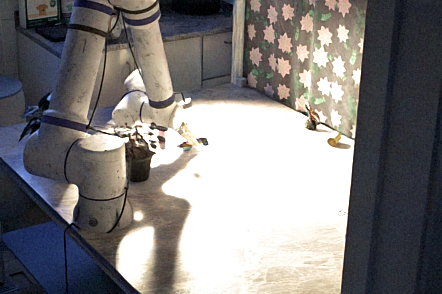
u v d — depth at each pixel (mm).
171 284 2718
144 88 3509
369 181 1328
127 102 3444
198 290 2691
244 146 3680
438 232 1276
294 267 2823
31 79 4675
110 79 4497
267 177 3416
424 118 1224
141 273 2772
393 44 1235
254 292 2687
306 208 3190
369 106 1313
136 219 3089
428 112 1215
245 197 3259
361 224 1363
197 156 3580
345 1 3646
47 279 3648
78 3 3057
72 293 3558
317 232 3032
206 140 3665
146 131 3305
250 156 3591
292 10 3971
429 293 1315
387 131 1289
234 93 4248
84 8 3043
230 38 4809
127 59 4510
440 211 1262
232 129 3843
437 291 1324
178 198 3241
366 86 1310
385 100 1265
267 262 2847
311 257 2881
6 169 3546
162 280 2738
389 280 1353
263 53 4213
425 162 1239
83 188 2978
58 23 4653
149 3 3040
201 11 4922
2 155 3549
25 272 4134
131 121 3424
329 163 3545
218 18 4890
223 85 4347
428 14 1180
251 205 3203
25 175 3388
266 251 2910
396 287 1343
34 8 4608
